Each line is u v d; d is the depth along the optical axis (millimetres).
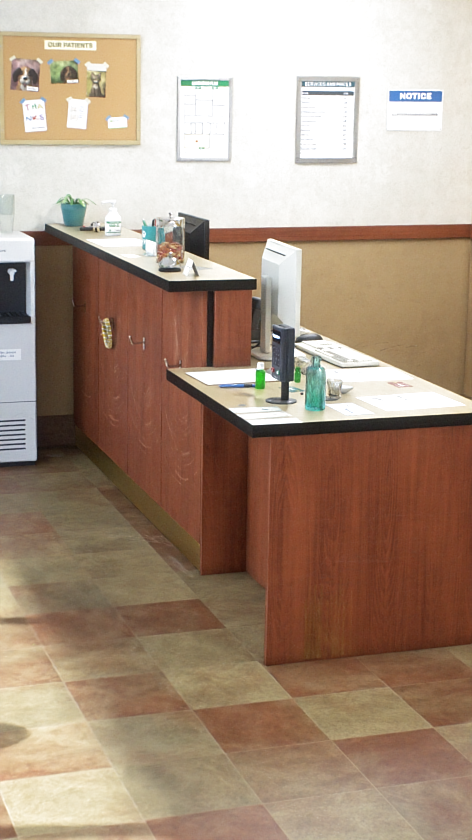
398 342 8029
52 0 7121
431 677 4737
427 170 7876
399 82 7729
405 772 4091
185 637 5036
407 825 3804
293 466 4689
